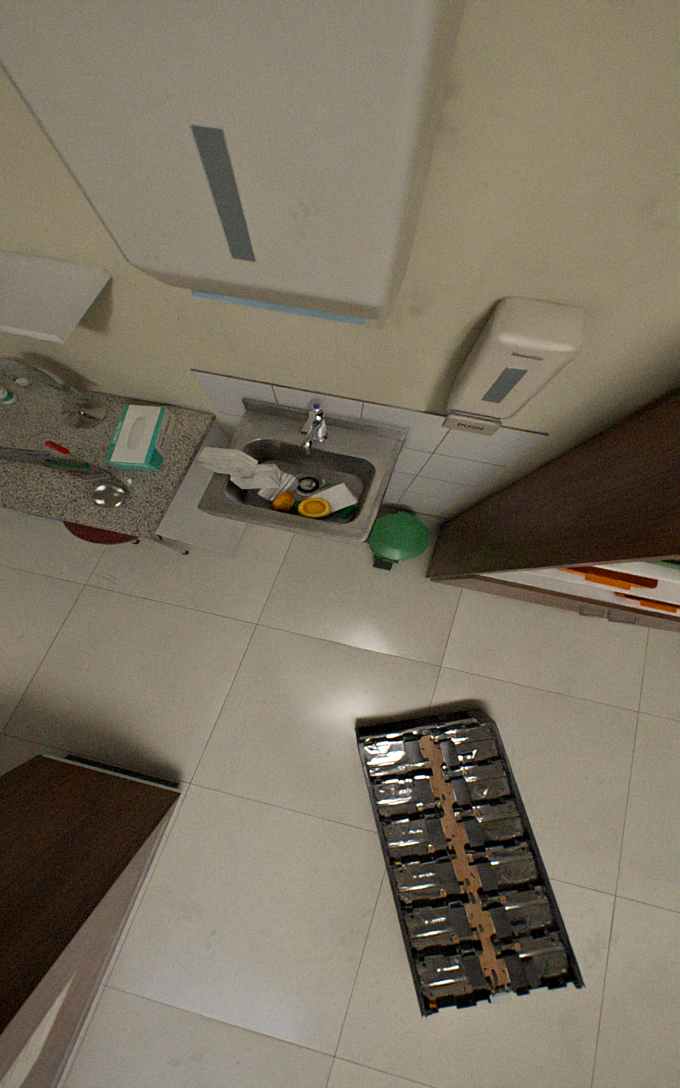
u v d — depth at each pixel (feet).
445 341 1.832
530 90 0.914
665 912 4.276
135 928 4.271
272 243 1.106
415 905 3.952
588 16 0.787
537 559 2.419
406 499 4.763
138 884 3.893
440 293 1.559
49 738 4.844
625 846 4.461
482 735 4.427
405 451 3.241
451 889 3.967
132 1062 3.946
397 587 5.376
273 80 0.738
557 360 1.455
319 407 2.479
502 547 3.048
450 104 0.970
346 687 4.994
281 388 2.614
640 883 4.356
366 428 2.868
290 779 4.689
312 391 2.582
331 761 4.743
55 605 5.339
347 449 2.906
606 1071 3.898
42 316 1.732
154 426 3.097
